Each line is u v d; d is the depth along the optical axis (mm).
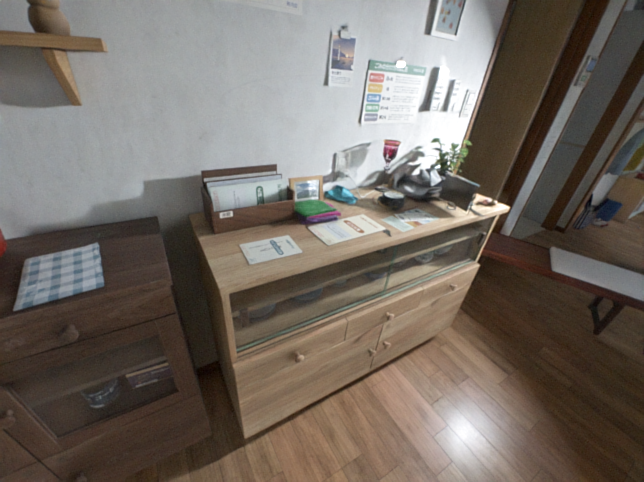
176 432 942
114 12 624
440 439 1200
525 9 1823
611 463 1155
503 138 2126
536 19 1788
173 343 744
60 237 741
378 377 1433
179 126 804
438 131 1366
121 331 649
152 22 665
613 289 1639
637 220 3605
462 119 1412
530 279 2276
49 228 765
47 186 718
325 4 835
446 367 1511
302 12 816
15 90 605
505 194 2234
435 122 1324
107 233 775
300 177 1014
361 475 1070
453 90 1254
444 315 1479
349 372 1228
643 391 1458
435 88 1189
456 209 1138
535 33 1811
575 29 1674
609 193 3518
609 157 2620
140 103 732
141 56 686
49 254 670
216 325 990
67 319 571
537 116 1945
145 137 775
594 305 1961
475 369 1513
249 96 858
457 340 1677
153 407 827
